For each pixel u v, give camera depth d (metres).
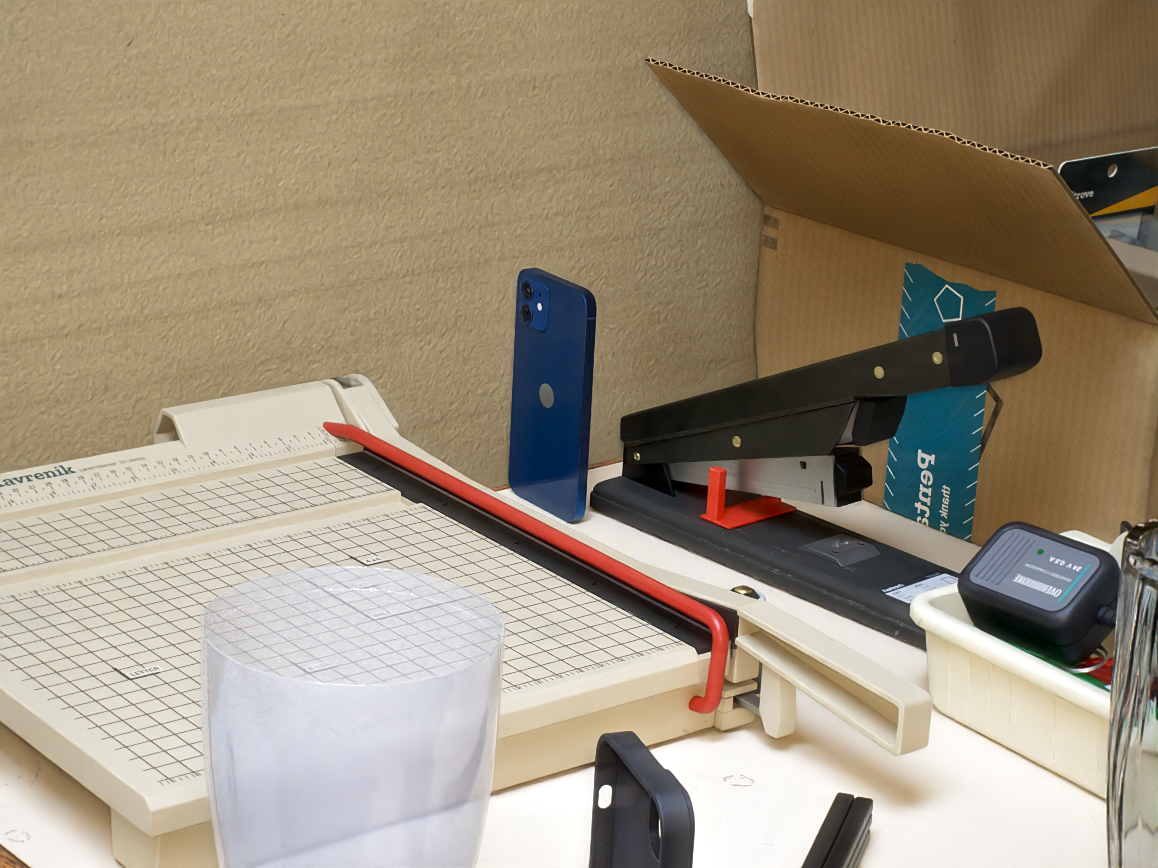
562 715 1.377
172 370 1.684
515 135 1.803
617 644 1.426
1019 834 1.367
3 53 1.552
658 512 1.712
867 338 1.766
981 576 1.461
